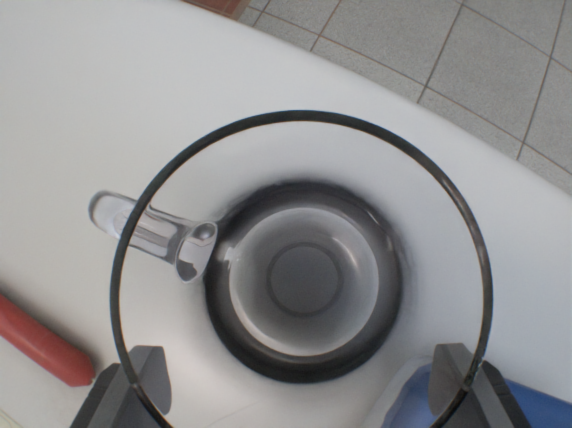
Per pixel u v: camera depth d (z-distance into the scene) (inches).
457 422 3.74
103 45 9.13
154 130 8.93
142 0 9.21
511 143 42.73
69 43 9.17
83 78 9.08
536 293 8.45
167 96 8.98
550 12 43.79
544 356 8.34
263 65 8.97
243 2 44.74
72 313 8.69
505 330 8.42
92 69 9.09
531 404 5.64
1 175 8.98
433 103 43.25
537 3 43.91
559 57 43.32
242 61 8.99
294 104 8.88
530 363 8.34
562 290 8.44
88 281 8.73
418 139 8.76
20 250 8.83
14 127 9.06
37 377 8.60
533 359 8.35
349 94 8.87
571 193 42.15
